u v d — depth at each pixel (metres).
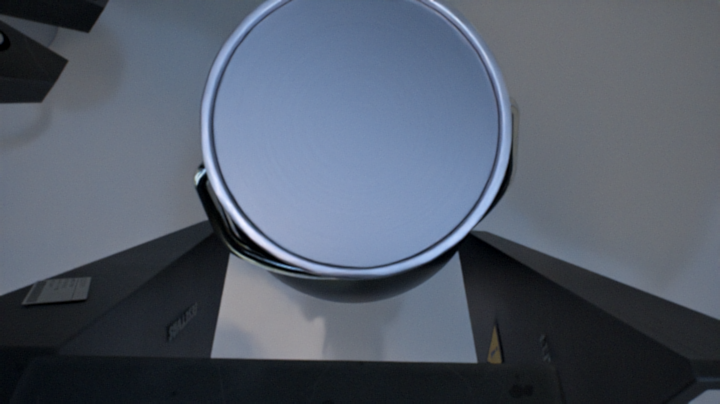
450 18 0.088
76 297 0.069
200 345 0.118
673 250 0.332
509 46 0.341
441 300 0.324
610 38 0.343
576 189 0.333
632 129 0.338
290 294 0.322
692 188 0.336
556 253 0.329
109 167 0.326
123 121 0.329
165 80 0.332
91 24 0.100
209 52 0.334
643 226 0.332
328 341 0.320
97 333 0.063
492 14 0.342
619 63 0.342
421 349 0.321
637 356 0.068
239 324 0.319
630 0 0.346
